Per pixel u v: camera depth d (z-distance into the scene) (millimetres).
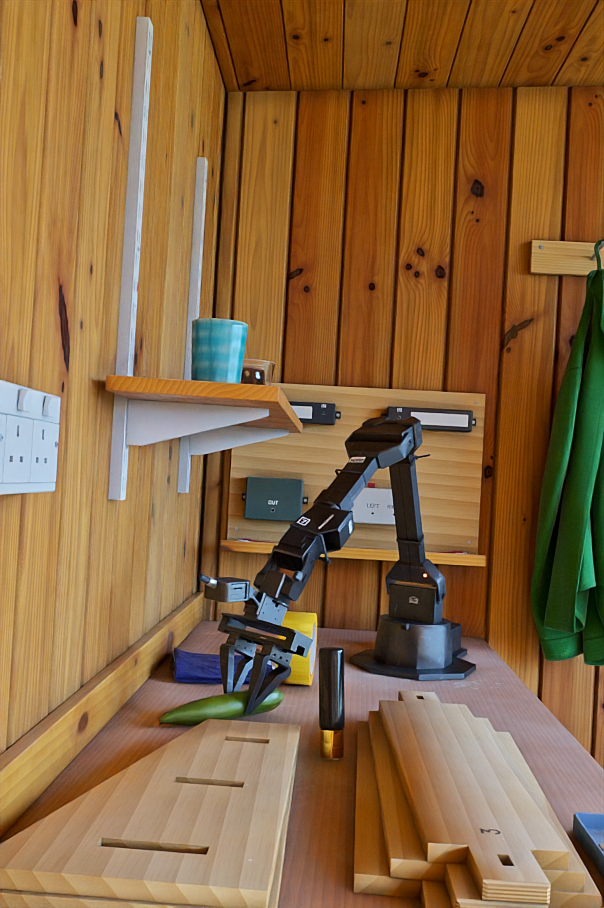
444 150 1933
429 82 1908
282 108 1950
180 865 659
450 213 1931
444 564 1914
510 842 698
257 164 1950
